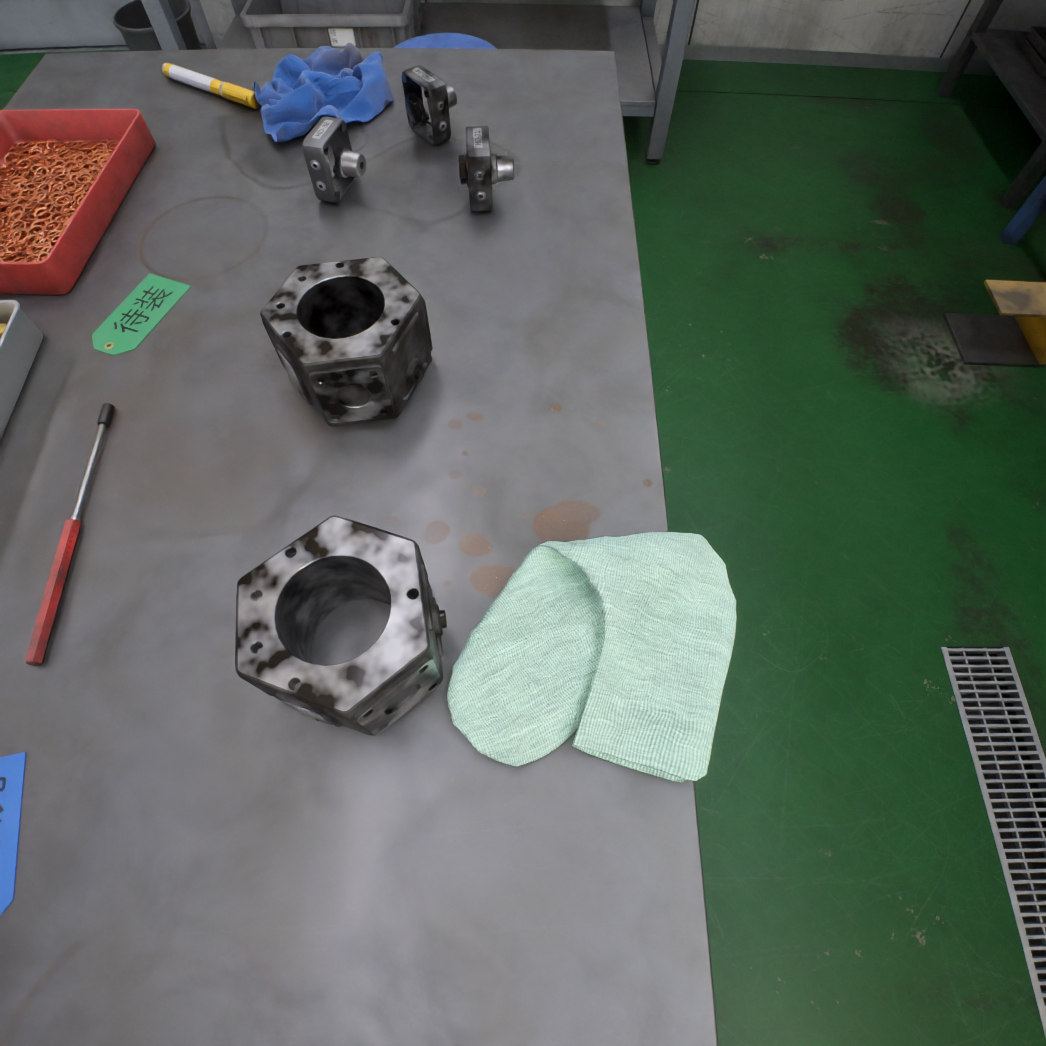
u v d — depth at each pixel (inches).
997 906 40.47
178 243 21.83
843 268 69.58
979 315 65.77
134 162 23.36
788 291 67.69
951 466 57.10
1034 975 38.58
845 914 40.35
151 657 14.84
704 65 90.20
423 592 12.94
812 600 50.80
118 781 13.52
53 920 12.24
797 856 42.00
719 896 40.87
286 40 71.18
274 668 12.11
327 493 17.02
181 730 14.06
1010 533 53.83
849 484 56.07
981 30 79.47
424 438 17.90
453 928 12.31
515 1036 11.48
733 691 47.30
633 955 12.11
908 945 39.48
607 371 19.12
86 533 16.39
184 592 15.63
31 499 16.87
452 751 13.91
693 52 90.07
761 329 64.95
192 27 77.41
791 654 48.67
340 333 18.98
